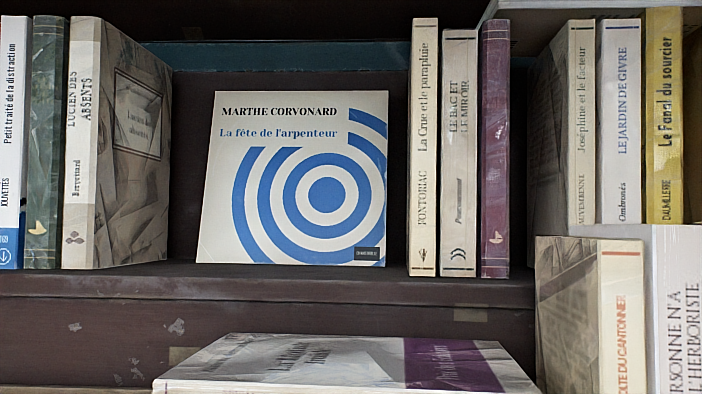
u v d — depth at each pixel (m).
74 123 0.411
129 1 0.564
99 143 0.416
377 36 0.577
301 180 0.512
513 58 0.544
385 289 0.354
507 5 0.389
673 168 0.375
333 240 0.494
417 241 0.388
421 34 0.395
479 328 0.354
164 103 0.529
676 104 0.378
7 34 0.421
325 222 0.499
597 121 0.389
